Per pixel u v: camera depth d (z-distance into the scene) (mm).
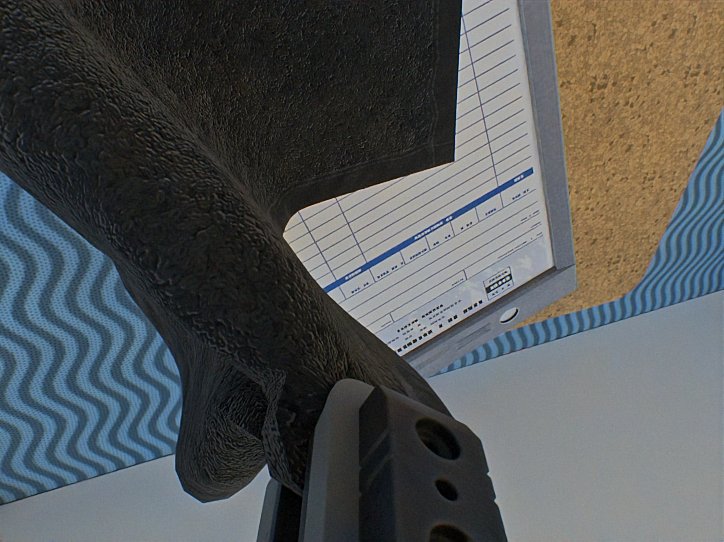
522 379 417
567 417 393
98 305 273
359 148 218
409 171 234
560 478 356
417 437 70
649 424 392
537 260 307
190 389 152
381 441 70
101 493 333
